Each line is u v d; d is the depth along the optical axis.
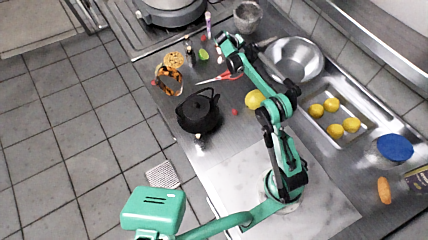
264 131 0.548
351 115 0.992
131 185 1.781
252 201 0.847
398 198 0.859
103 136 1.956
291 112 0.570
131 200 0.426
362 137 0.906
